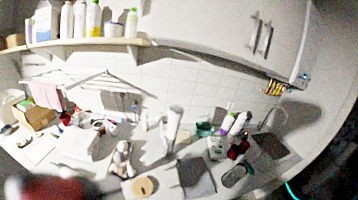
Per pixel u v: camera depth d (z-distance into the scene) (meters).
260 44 0.322
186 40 0.308
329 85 0.340
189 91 0.734
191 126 0.845
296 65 0.428
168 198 0.323
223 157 0.533
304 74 0.443
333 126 0.273
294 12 0.243
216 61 0.652
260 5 0.251
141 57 0.602
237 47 0.326
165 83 0.693
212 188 0.370
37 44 0.257
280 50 0.335
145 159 0.495
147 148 0.568
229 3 0.254
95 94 0.674
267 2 0.240
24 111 0.282
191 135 0.742
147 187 0.343
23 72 0.452
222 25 0.290
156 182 0.386
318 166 0.864
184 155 0.564
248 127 0.922
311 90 0.512
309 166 0.967
